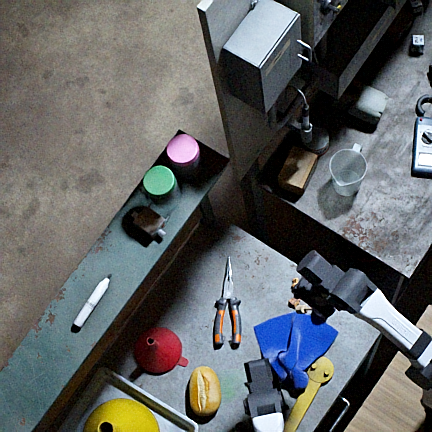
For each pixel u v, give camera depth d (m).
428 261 3.250
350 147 2.518
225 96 1.964
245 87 1.899
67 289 2.005
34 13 3.813
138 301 2.447
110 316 1.972
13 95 3.723
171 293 2.558
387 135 2.508
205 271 2.558
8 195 3.606
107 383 2.518
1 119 3.703
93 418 2.457
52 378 1.957
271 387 2.134
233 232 2.574
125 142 3.580
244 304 2.514
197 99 3.577
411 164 2.474
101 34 3.729
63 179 3.584
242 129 2.189
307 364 2.410
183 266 2.573
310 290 2.077
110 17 3.744
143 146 3.563
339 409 3.167
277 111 2.347
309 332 2.459
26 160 3.634
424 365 1.902
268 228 3.389
